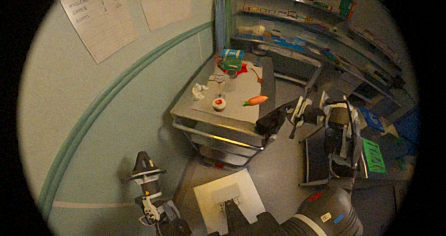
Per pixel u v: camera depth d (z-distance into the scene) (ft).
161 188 2.402
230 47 5.920
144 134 1.658
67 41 0.327
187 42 2.096
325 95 0.541
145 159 0.991
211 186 2.392
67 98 0.481
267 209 3.050
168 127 2.338
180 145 3.095
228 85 1.869
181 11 1.499
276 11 4.285
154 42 1.315
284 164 3.965
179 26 1.660
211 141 2.785
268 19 4.840
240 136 2.838
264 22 5.078
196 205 3.260
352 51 3.676
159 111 1.931
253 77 2.273
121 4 0.601
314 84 7.007
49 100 0.320
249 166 4.044
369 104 4.180
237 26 5.835
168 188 2.770
